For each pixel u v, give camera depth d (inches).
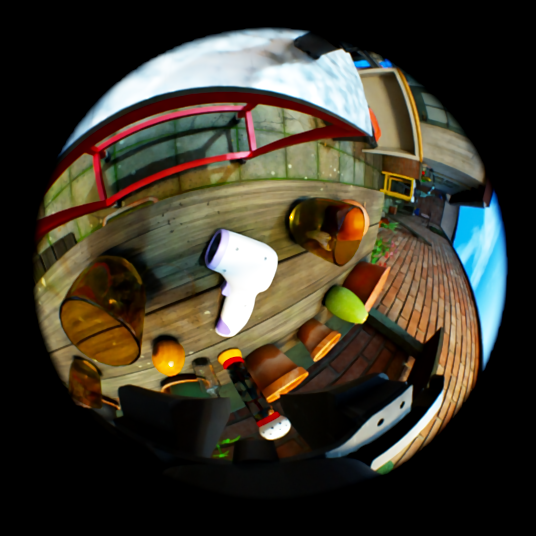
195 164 20.32
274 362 10.91
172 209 4.47
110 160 11.87
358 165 56.61
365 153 55.74
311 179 45.61
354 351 18.03
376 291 19.38
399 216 111.22
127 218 3.48
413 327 17.89
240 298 6.76
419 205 136.01
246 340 10.88
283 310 11.83
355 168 56.28
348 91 4.40
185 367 8.46
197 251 5.83
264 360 11.19
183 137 20.44
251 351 12.23
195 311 7.04
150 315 5.54
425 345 11.77
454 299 18.33
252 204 6.27
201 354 8.78
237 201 5.83
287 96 3.91
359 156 54.10
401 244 50.29
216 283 7.08
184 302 6.46
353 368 15.58
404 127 25.49
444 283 24.65
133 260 4.22
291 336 15.42
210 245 5.87
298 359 16.21
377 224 16.75
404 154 33.91
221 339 9.17
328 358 17.93
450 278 25.51
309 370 16.77
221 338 9.13
